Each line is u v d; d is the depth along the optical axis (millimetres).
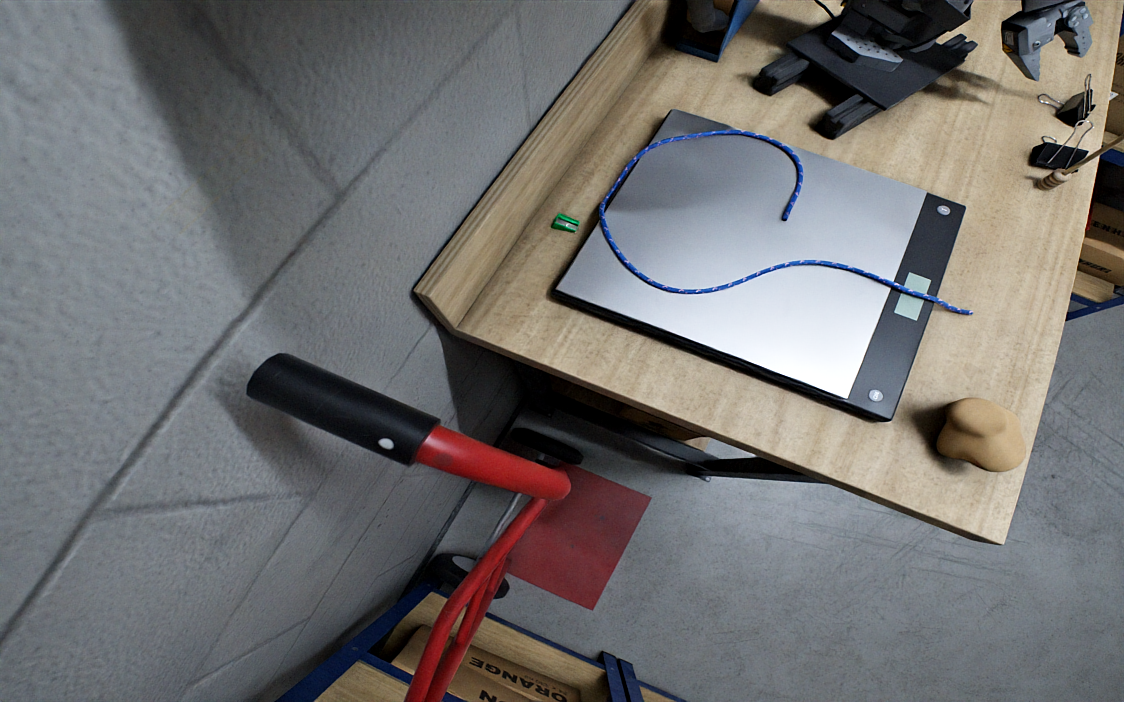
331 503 490
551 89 453
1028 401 472
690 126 549
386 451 229
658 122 579
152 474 248
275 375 226
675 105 587
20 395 168
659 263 496
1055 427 1345
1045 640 1178
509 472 276
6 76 121
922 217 516
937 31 505
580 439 1349
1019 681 1151
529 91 415
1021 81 601
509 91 384
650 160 535
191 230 200
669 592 1229
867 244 501
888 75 556
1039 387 476
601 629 1204
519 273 519
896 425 466
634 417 1102
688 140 543
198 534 310
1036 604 1205
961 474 451
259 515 371
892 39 540
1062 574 1226
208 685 430
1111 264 1271
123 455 225
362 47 229
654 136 551
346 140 255
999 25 633
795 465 461
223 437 287
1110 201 1359
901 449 459
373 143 275
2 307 149
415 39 259
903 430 465
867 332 471
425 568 1250
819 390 459
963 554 1246
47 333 167
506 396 1074
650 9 517
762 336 471
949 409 430
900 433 464
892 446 460
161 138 169
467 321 503
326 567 572
